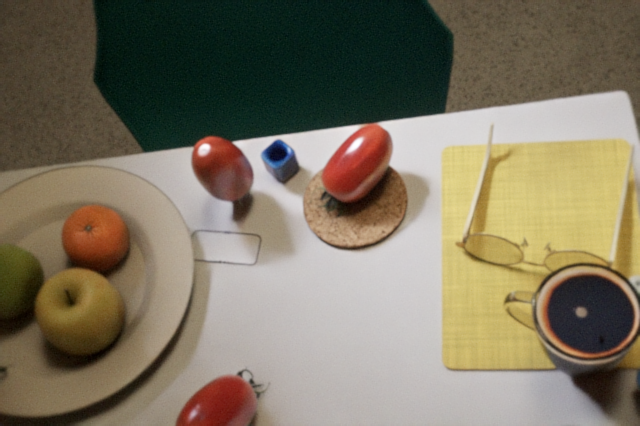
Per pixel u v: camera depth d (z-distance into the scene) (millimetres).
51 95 2040
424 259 901
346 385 854
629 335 753
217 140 888
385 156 901
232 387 821
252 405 828
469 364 843
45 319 856
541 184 916
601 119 942
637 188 901
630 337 751
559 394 821
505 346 845
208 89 1223
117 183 974
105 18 1104
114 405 880
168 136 1266
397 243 913
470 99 1868
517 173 925
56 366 902
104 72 1169
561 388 823
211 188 902
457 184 930
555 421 810
